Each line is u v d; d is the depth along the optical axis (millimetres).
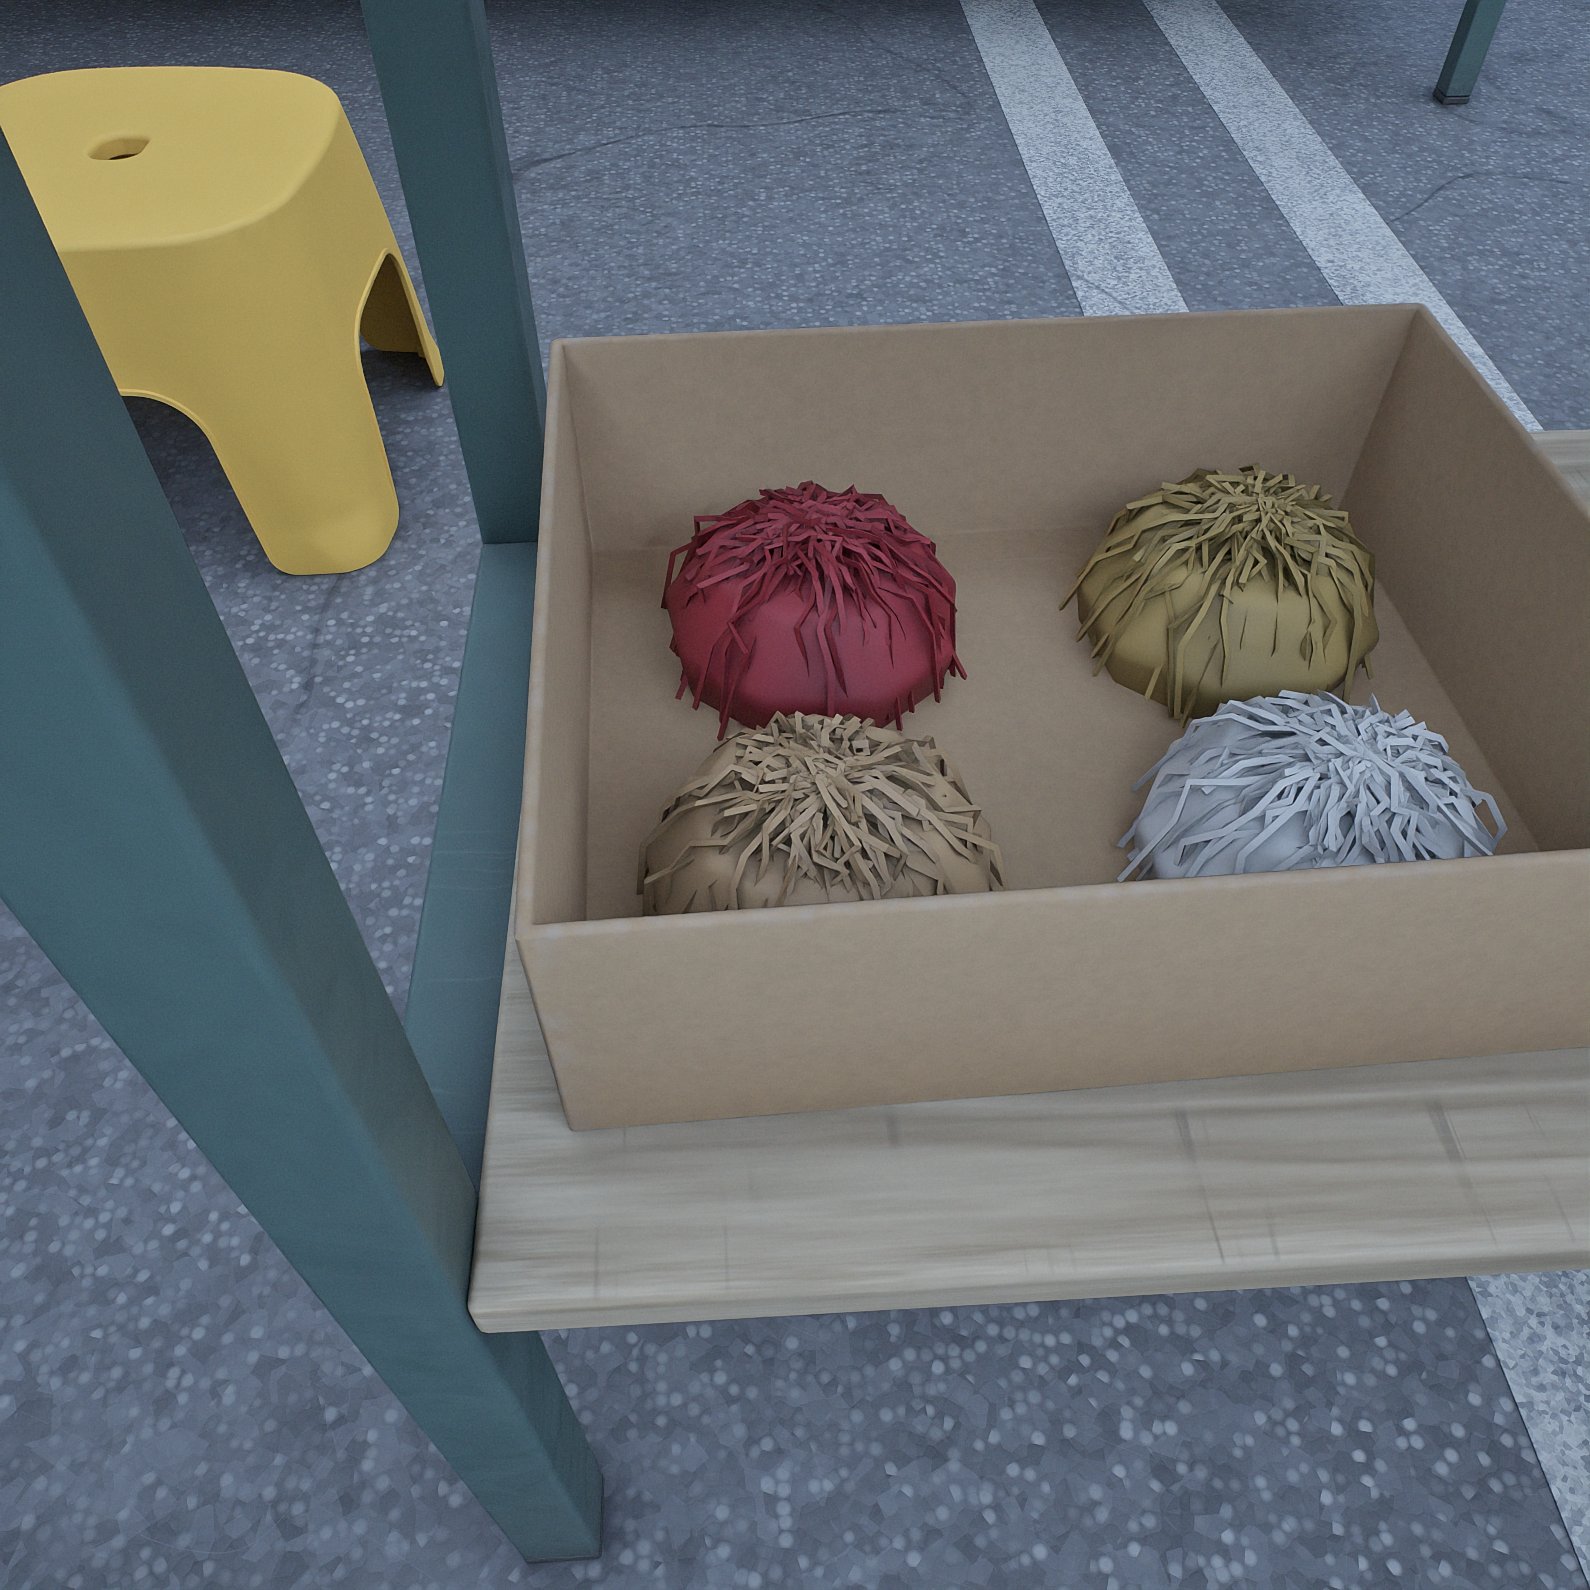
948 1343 590
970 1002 303
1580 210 1344
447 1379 341
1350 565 413
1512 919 298
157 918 180
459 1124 355
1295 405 464
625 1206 321
